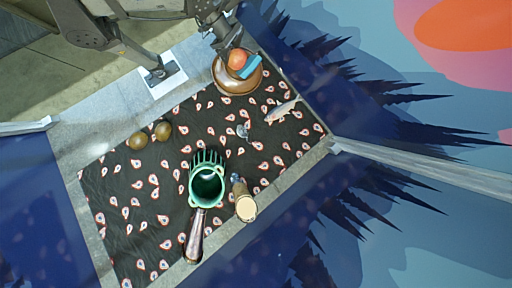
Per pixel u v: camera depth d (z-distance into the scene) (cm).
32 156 47.6
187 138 54.9
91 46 24.6
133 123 56.4
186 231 47.6
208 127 55.9
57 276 37.9
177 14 169.0
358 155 45.4
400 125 32.9
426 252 23.2
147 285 44.2
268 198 50.1
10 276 32.1
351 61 34.2
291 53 50.1
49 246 39.6
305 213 39.8
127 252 46.2
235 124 56.2
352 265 26.7
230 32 34.9
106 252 46.3
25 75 149.9
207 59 63.2
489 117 21.6
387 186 33.9
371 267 25.2
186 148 54.0
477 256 20.5
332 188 41.3
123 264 45.5
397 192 31.9
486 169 24.8
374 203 32.6
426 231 25.0
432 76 24.2
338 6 30.2
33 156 47.9
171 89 58.8
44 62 153.8
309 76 48.9
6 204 37.3
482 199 24.4
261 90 59.7
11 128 44.5
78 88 146.6
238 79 47.0
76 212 49.0
